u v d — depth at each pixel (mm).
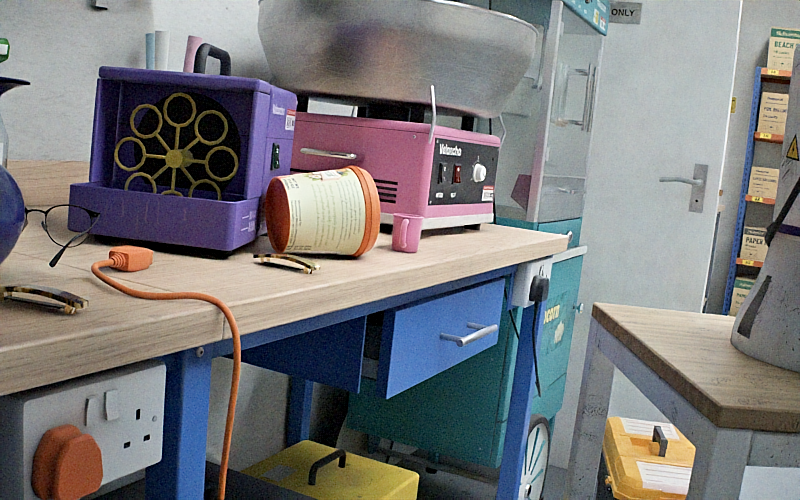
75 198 898
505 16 1313
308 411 1988
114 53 1322
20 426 513
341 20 1262
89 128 1301
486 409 1918
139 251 777
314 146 1392
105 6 1269
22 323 541
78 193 898
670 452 2154
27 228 970
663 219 2547
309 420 1999
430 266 1066
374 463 1613
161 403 639
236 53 1615
